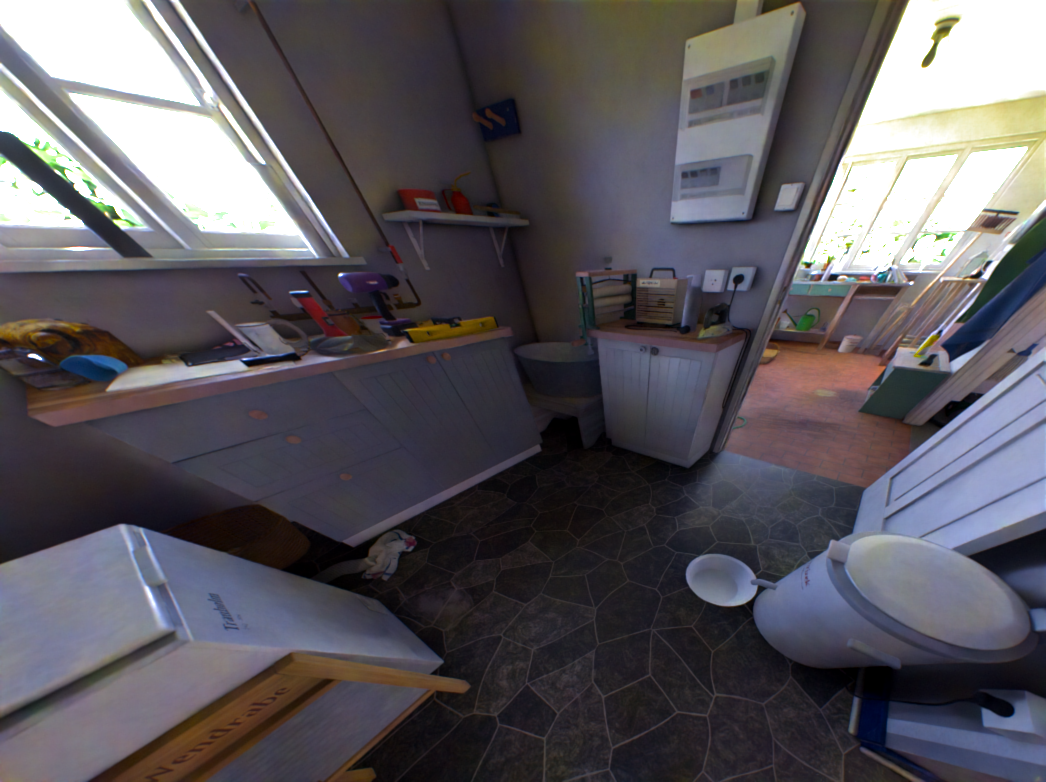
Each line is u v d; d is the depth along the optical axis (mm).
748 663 904
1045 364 833
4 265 674
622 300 1308
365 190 1046
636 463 1783
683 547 1266
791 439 1992
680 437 1511
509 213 1304
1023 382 874
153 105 766
